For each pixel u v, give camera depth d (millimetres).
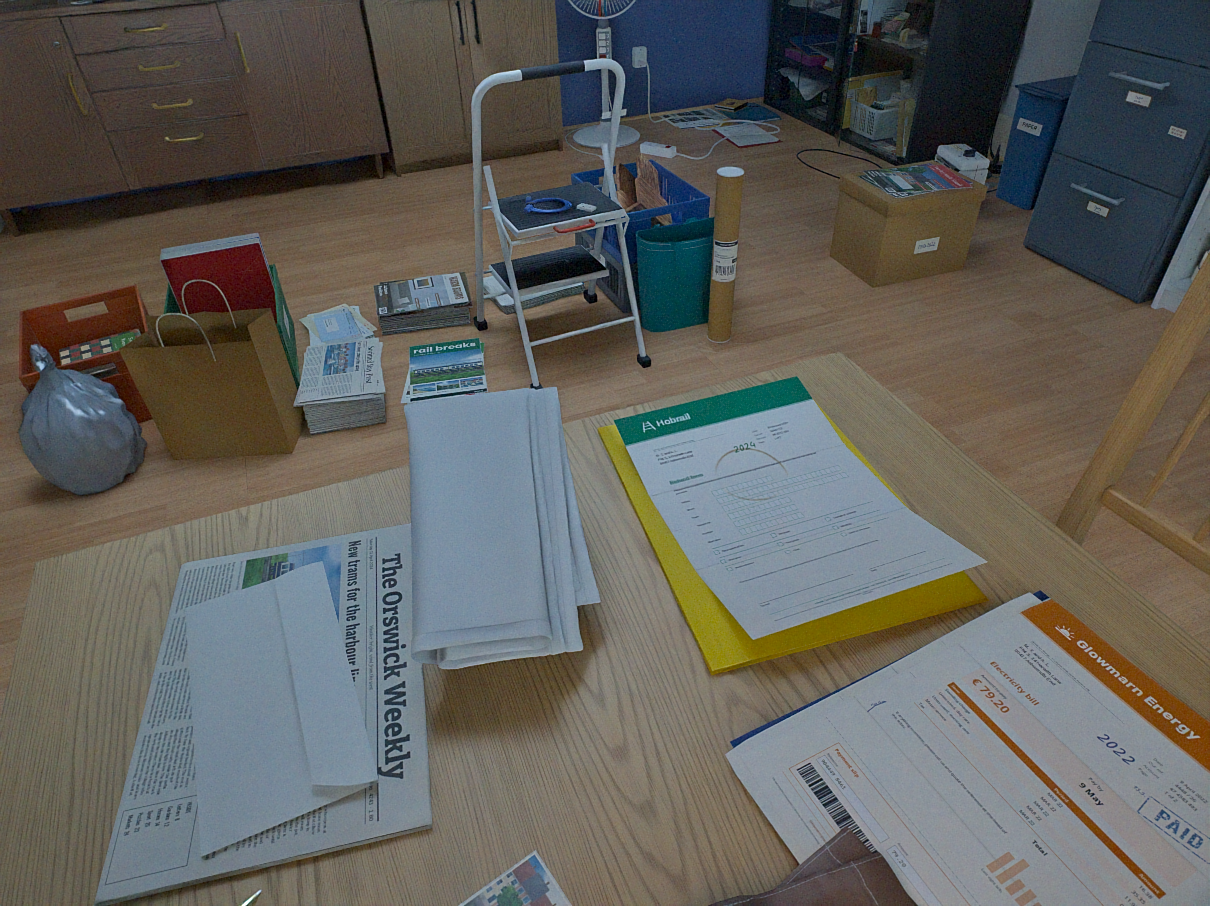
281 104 3201
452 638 549
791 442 786
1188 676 577
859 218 2612
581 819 506
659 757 538
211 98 3098
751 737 540
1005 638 597
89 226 3237
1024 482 1854
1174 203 2297
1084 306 2495
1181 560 1650
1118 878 462
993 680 569
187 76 3028
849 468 759
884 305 2535
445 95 3457
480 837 499
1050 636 597
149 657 616
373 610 639
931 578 618
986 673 573
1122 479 1853
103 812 519
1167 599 1571
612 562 681
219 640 613
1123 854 472
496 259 2884
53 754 553
